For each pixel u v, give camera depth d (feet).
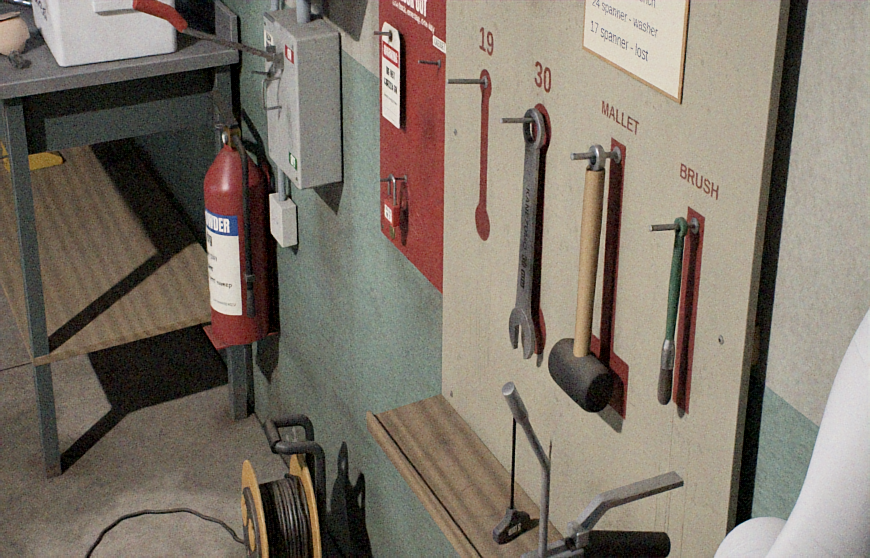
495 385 6.969
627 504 5.926
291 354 10.561
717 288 5.079
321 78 8.569
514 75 6.280
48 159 13.768
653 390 5.591
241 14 10.408
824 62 4.558
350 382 9.392
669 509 5.620
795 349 4.915
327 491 10.238
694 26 4.970
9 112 9.818
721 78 4.870
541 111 6.094
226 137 10.060
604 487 6.089
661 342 5.481
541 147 6.143
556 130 5.999
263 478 10.933
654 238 5.414
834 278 4.670
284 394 10.896
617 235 5.661
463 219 7.021
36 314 10.411
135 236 12.423
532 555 4.402
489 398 7.059
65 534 10.299
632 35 5.322
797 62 4.678
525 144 6.163
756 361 5.101
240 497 10.709
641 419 5.712
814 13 4.568
